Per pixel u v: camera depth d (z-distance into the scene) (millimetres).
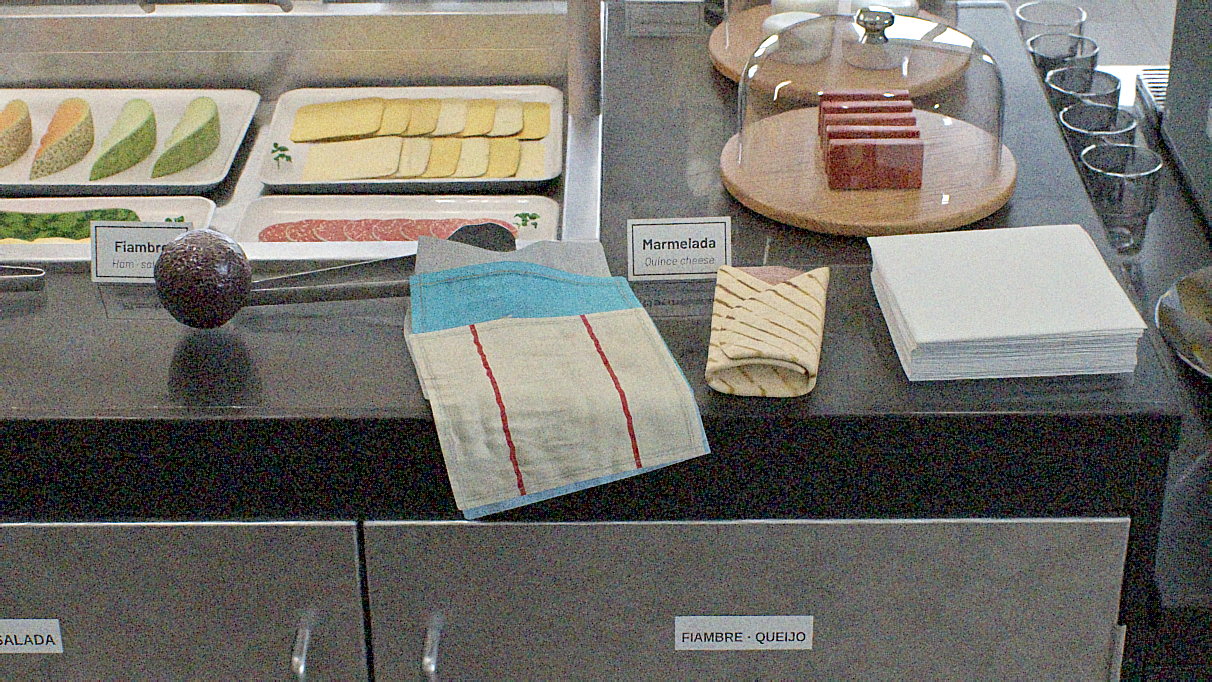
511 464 1514
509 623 1619
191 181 2049
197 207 1982
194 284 1553
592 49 1920
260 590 1607
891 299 1593
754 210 1777
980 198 1767
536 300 1621
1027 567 1593
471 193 2034
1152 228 2133
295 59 2212
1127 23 4677
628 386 1526
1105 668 1635
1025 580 1598
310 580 1602
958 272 1608
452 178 2015
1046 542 1582
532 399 1515
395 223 1951
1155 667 1644
